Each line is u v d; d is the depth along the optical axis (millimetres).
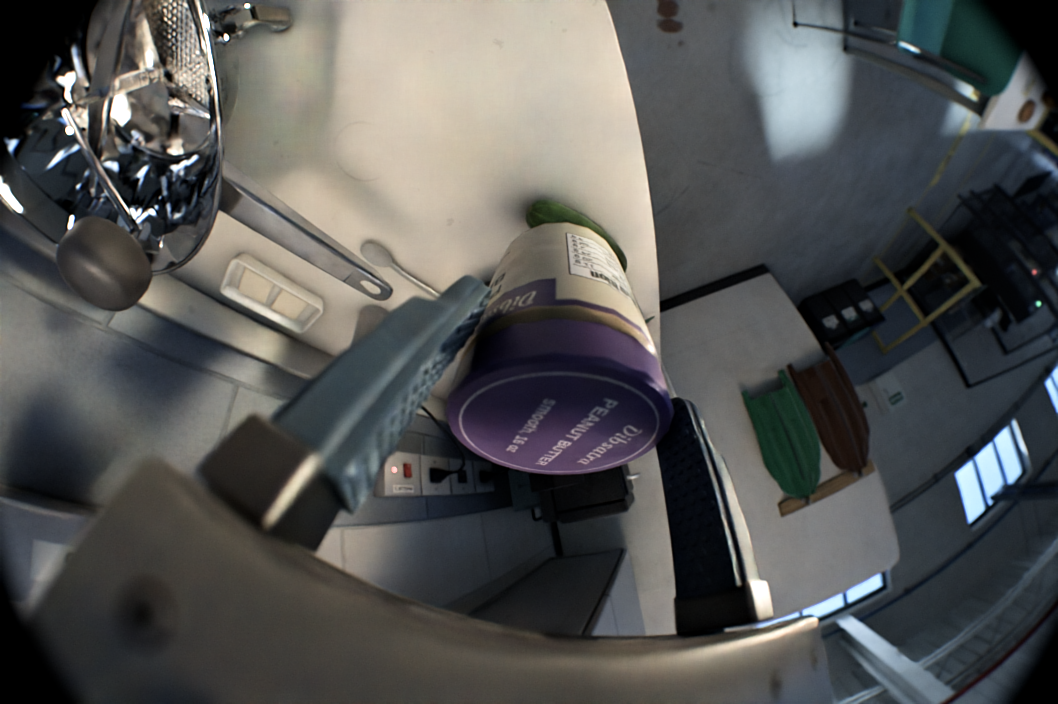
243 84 72
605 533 906
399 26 89
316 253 142
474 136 183
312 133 134
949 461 1030
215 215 73
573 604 451
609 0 382
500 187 235
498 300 94
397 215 234
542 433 92
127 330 108
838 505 944
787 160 883
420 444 573
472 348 84
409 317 52
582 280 91
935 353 1434
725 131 798
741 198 1135
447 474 507
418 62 117
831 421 1071
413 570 408
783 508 1102
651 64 577
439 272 319
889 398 1623
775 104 634
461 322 62
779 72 501
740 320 1632
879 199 980
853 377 2053
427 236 267
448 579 469
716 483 66
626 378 67
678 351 1766
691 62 551
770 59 464
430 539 482
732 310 1682
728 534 53
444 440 655
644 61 568
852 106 504
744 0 292
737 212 1226
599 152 214
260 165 133
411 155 184
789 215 1230
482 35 109
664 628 1118
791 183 1010
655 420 83
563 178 237
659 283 1760
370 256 265
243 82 70
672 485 80
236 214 92
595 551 892
